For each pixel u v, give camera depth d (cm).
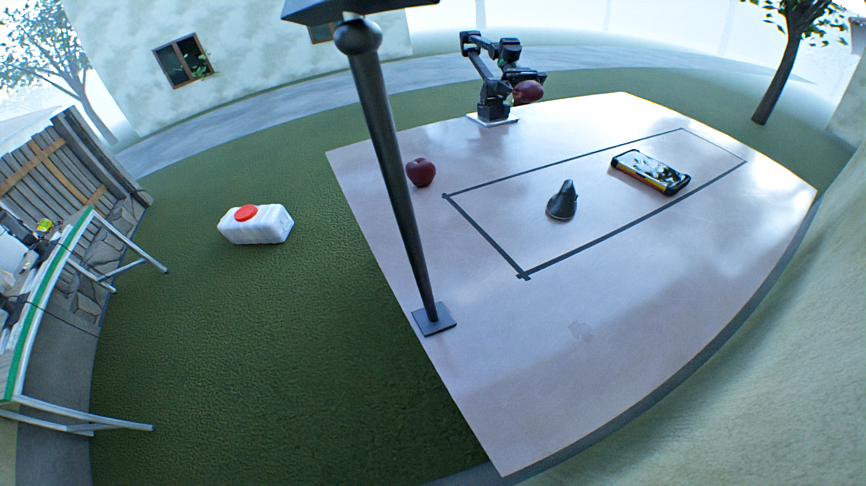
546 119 105.9
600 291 48.6
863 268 18.1
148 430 88.2
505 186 75.0
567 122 102.7
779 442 10.8
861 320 12.3
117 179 217.1
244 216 167.9
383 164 20.6
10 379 36.1
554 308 47.8
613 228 59.5
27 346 51.4
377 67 14.7
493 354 43.3
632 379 35.7
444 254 60.3
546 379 38.7
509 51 68.7
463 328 47.5
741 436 17.2
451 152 91.5
